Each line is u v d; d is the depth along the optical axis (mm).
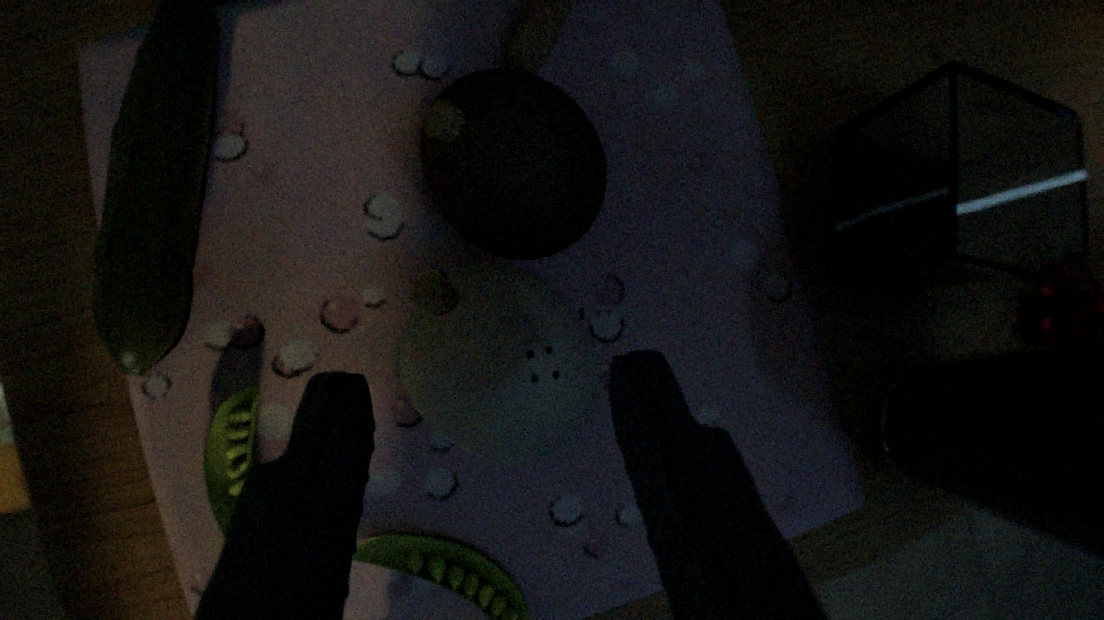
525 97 183
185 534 207
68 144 213
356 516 99
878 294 265
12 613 918
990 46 294
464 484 226
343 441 97
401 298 229
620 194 248
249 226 222
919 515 258
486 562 221
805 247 260
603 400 238
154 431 209
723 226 255
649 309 245
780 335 254
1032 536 1296
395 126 235
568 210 192
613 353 241
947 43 288
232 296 219
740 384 249
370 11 238
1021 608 1275
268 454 216
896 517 256
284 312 221
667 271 248
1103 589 1336
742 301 253
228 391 215
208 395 214
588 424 236
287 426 218
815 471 251
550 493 231
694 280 250
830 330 259
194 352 215
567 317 188
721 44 263
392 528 220
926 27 286
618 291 244
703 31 263
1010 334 276
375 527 219
